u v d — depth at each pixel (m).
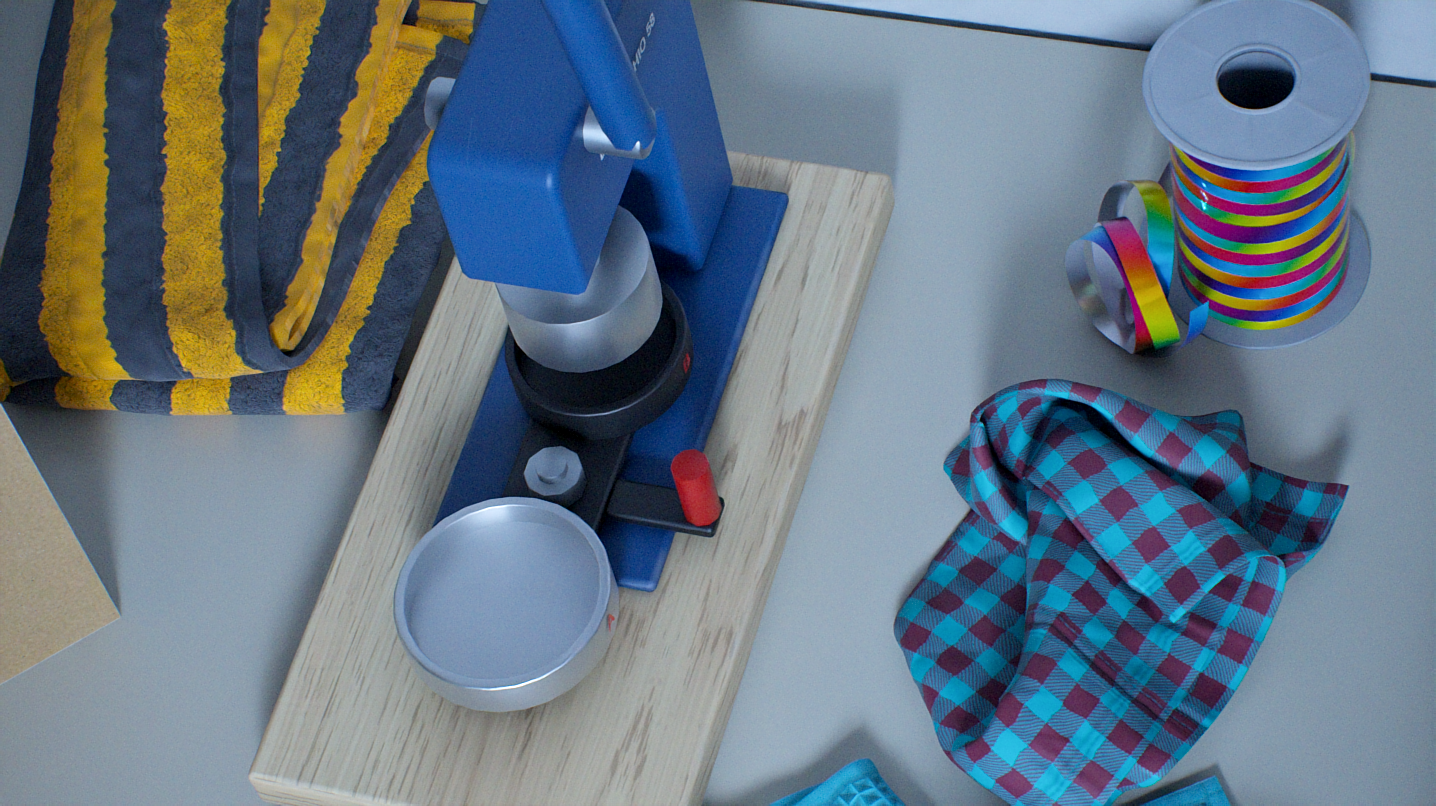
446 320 1.334
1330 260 1.283
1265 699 1.218
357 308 1.346
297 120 1.400
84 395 1.355
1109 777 1.183
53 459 1.359
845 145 1.385
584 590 1.233
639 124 1.149
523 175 1.147
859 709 1.241
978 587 1.255
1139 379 1.301
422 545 1.241
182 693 1.289
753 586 1.246
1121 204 1.314
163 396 1.349
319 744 1.237
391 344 1.336
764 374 1.297
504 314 1.331
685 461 1.227
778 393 1.291
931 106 1.389
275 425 1.351
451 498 1.280
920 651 1.235
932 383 1.314
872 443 1.303
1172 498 1.232
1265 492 1.262
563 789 1.211
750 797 1.228
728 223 1.332
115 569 1.325
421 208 1.374
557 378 1.287
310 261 1.355
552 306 1.231
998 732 1.189
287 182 1.382
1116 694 1.201
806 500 1.294
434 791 1.219
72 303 1.354
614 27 1.109
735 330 1.303
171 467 1.348
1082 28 1.397
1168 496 1.232
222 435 1.352
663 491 1.258
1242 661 1.217
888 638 1.255
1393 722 1.205
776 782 1.229
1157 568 1.226
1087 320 1.320
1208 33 1.248
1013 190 1.360
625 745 1.217
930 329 1.329
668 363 1.269
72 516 1.342
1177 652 1.220
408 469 1.298
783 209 1.333
